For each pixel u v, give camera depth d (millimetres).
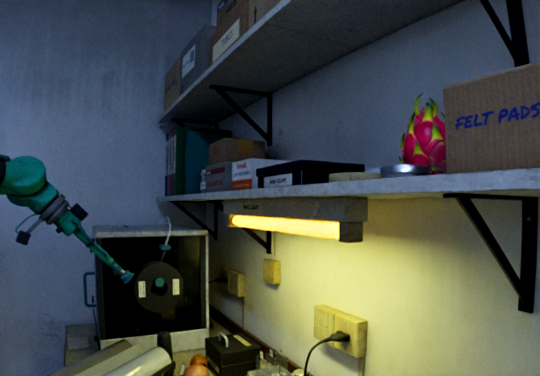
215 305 1673
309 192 574
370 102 806
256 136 1308
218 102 1311
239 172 959
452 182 352
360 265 835
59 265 1463
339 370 891
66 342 1266
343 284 887
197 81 1100
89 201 1525
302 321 1042
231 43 941
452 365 608
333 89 922
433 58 650
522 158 331
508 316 522
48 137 1438
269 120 1210
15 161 653
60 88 1456
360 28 723
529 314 491
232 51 858
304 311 1034
